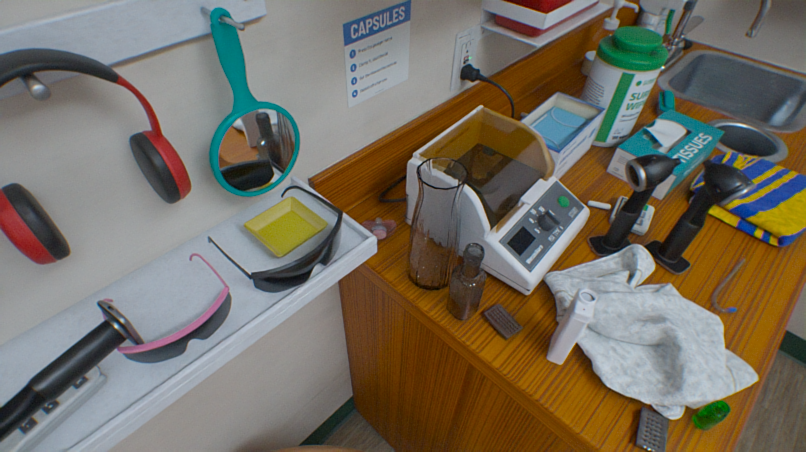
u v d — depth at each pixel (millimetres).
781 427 1446
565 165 860
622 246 745
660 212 814
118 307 536
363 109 730
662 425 538
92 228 506
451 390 831
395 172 863
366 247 598
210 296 548
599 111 889
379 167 816
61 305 529
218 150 504
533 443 709
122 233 536
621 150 850
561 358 592
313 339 1024
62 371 409
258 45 534
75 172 461
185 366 485
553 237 693
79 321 522
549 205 722
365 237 612
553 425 572
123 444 741
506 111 1048
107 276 553
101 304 431
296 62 587
